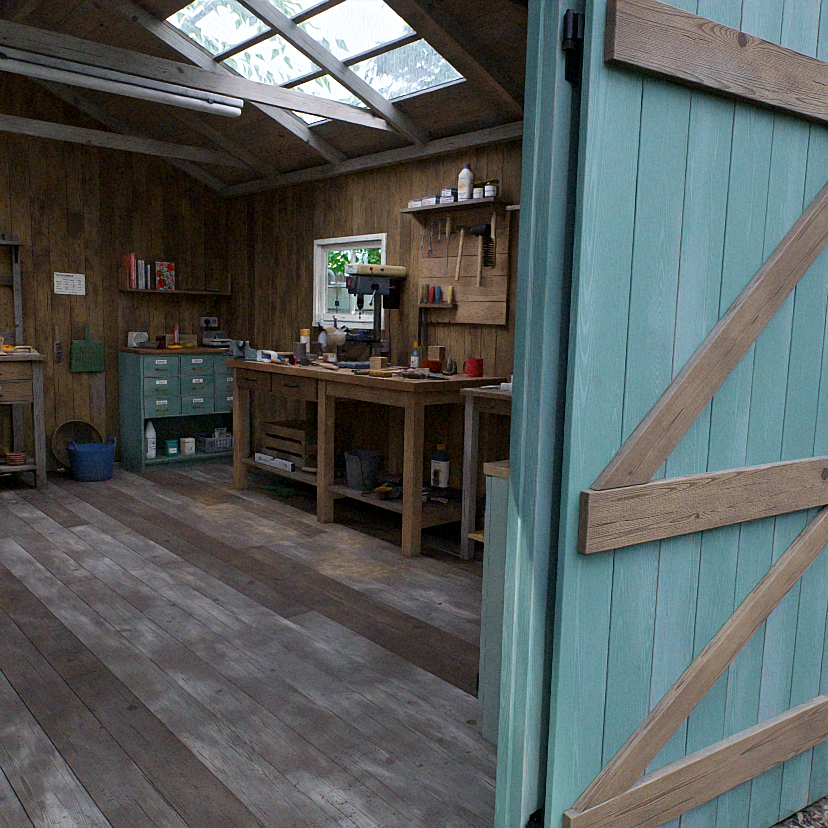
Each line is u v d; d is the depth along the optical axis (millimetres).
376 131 4535
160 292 5884
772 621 1715
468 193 4103
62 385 5618
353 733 2216
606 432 1345
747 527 1616
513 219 3993
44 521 4307
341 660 2679
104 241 5695
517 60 3459
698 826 1654
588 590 1370
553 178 1269
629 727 1482
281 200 5649
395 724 2270
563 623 1346
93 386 5764
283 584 3409
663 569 1480
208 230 6219
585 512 1316
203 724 2244
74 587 3310
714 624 1594
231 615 3048
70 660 2628
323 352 5022
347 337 4807
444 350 4385
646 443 1372
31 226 5361
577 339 1279
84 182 5556
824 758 1924
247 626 2946
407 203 4606
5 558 3664
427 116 4183
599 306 1298
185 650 2727
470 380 3920
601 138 1252
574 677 1379
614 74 1251
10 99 5185
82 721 2244
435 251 4420
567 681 1370
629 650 1453
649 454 1380
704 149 1394
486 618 2168
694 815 1641
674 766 1554
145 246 5899
